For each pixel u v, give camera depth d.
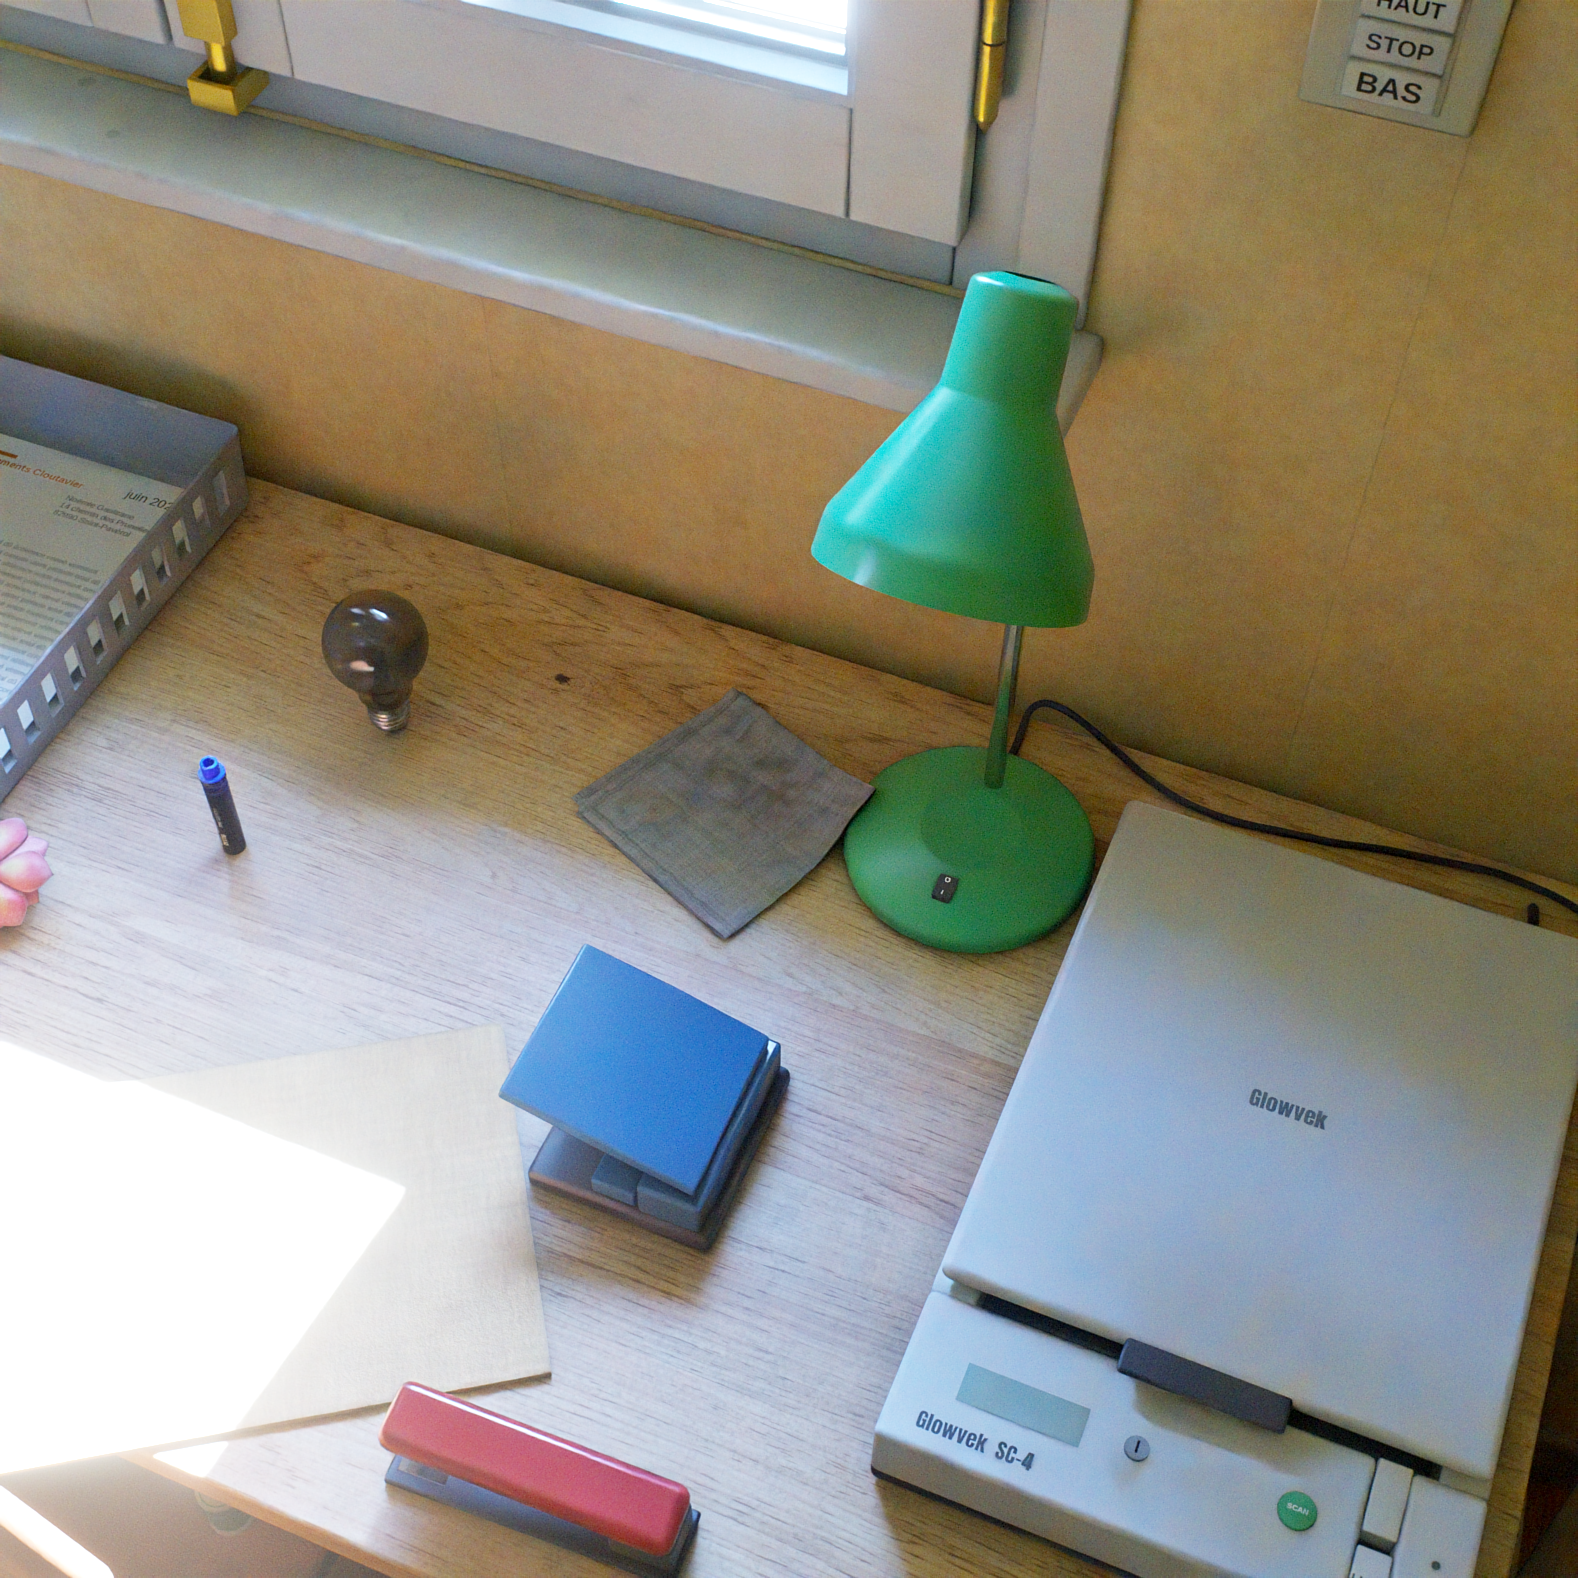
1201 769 1.342
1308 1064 1.098
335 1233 1.108
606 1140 1.075
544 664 1.364
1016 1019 1.197
